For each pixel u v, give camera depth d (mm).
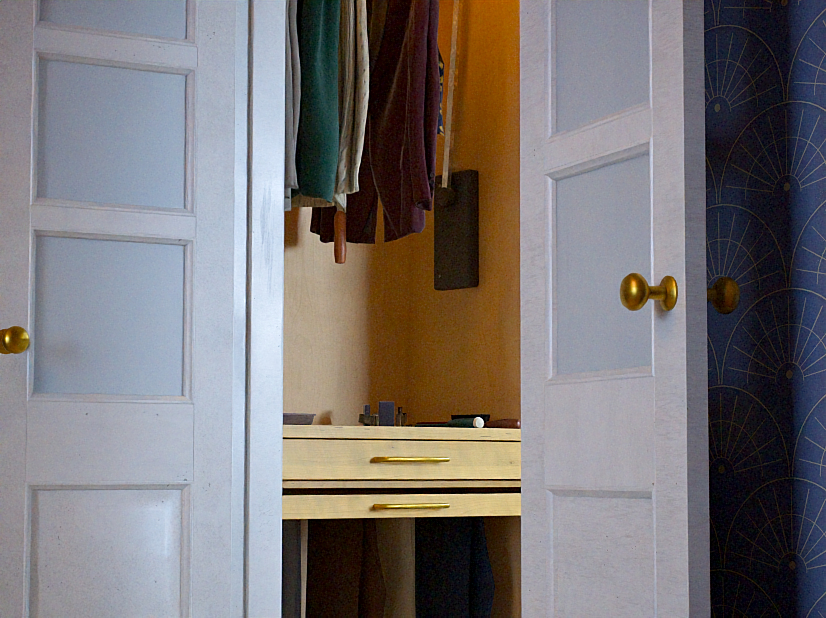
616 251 2818
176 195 3882
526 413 3046
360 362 5114
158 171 3865
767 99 2814
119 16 3846
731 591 2821
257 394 3969
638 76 2774
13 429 3662
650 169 2700
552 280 2994
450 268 5024
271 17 4049
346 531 4613
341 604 4605
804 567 2715
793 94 2775
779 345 2772
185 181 3894
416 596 4911
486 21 5016
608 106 2856
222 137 3927
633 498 2746
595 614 2823
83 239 3775
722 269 2867
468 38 5071
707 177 2901
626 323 2783
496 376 4911
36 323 3714
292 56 4391
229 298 3910
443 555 4833
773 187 2796
